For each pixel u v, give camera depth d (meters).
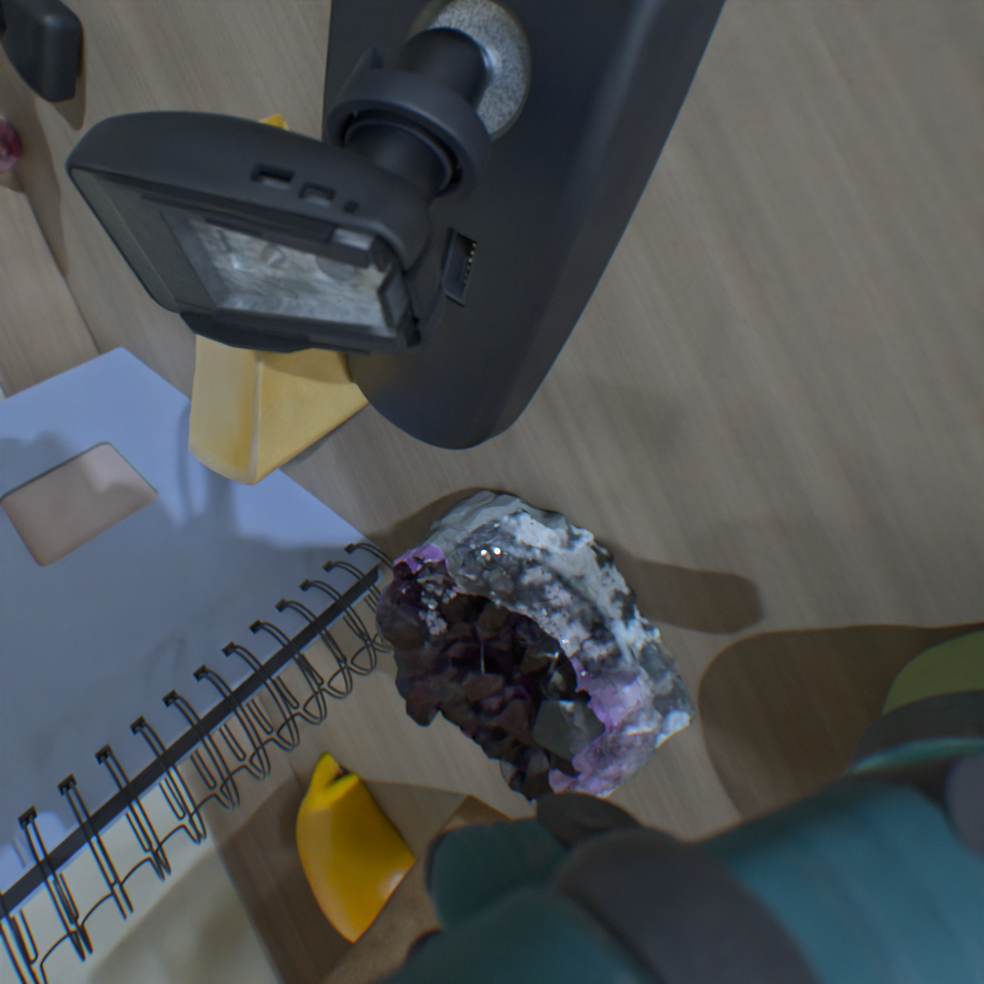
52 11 0.296
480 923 0.051
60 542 0.294
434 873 0.086
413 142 0.112
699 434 0.146
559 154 0.122
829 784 0.070
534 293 0.140
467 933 0.050
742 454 0.141
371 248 0.094
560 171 0.123
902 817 0.056
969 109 0.096
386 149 0.111
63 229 0.444
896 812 0.057
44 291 0.471
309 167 0.100
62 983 0.402
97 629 0.250
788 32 0.109
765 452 0.137
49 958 0.402
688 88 0.123
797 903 0.051
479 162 0.111
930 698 0.110
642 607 0.177
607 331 0.155
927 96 0.099
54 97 0.321
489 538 0.177
